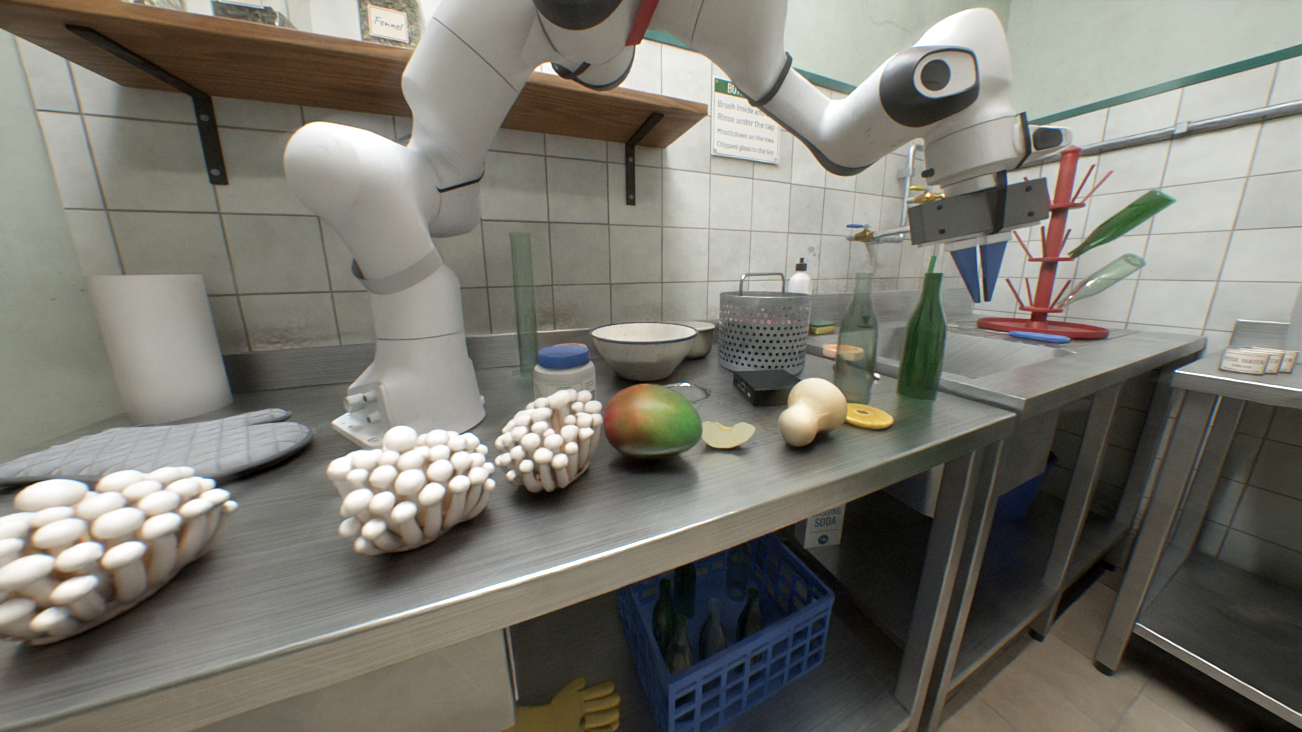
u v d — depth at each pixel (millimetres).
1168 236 1010
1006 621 802
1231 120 879
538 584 248
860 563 989
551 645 778
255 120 578
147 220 548
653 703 654
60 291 526
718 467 386
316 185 321
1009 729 741
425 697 241
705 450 424
